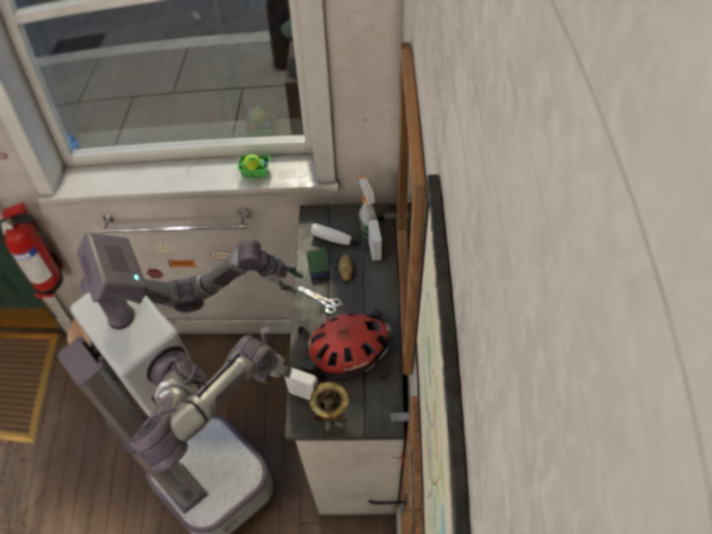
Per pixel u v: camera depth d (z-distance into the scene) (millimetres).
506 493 488
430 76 1064
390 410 1913
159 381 1589
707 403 177
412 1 1400
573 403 323
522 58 413
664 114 205
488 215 575
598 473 276
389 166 2284
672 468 198
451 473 702
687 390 192
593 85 278
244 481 2480
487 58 542
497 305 540
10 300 3035
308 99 2021
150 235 2595
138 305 1644
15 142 2126
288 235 2596
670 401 204
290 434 1878
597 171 281
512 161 466
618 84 247
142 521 2626
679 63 188
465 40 659
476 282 650
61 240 2619
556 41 330
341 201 2433
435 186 956
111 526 2607
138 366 1556
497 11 481
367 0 1739
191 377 1540
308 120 2292
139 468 2779
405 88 1380
